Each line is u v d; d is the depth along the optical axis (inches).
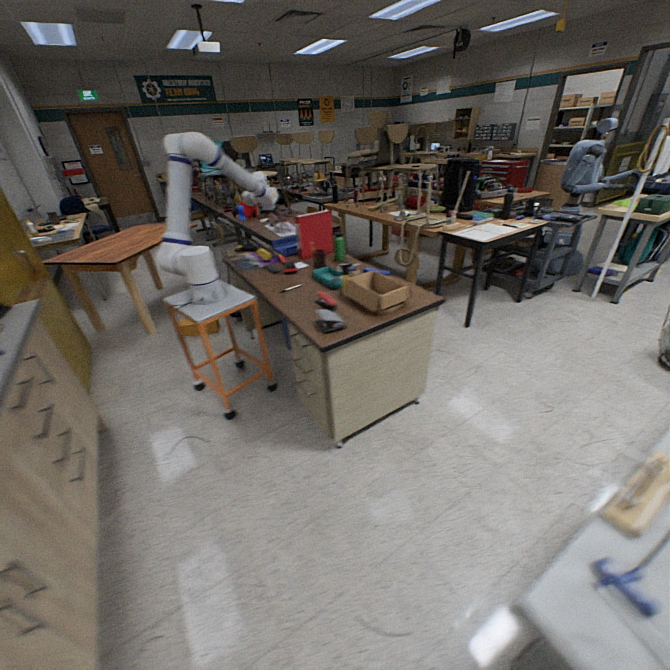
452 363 93.37
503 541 53.11
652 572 19.43
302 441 73.14
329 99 317.89
